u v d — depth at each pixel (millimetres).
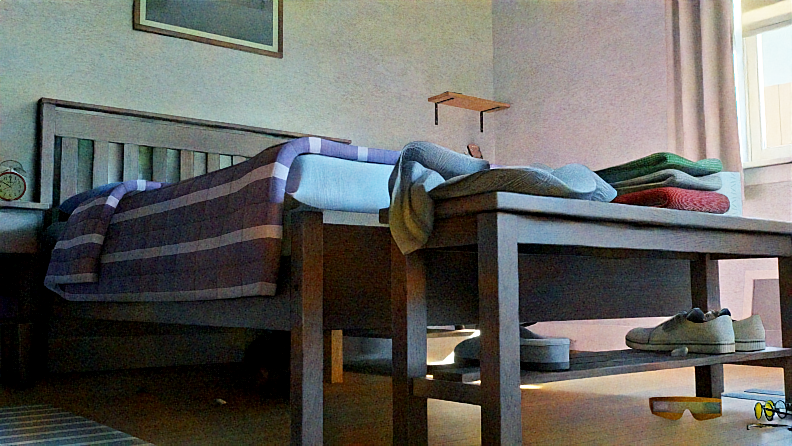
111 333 3122
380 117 4036
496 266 1276
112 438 1562
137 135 3195
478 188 1277
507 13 4499
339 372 2574
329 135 3834
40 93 3028
